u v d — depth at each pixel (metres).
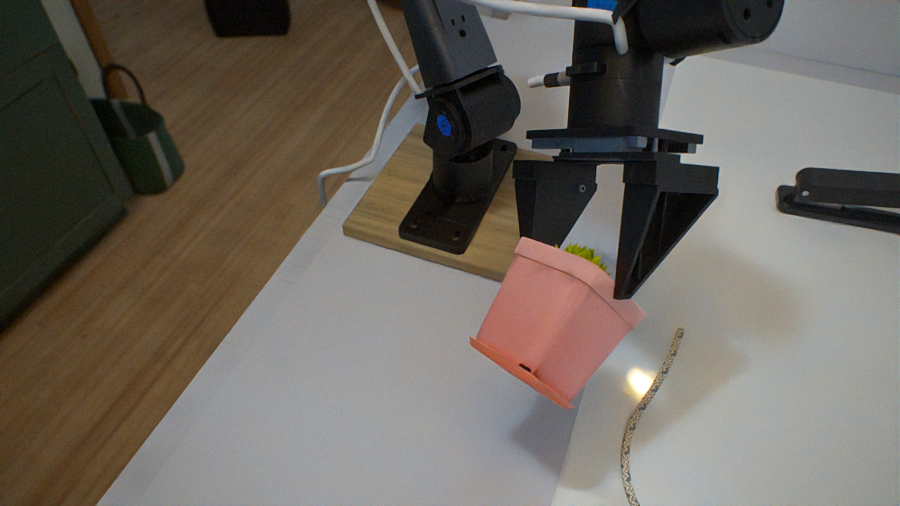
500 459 0.526
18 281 1.625
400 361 0.589
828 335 0.613
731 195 0.747
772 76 0.922
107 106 2.064
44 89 1.552
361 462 0.523
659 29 0.381
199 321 1.736
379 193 0.718
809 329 0.618
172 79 2.531
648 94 0.419
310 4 2.967
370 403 0.559
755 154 0.800
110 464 1.461
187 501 0.499
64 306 1.764
